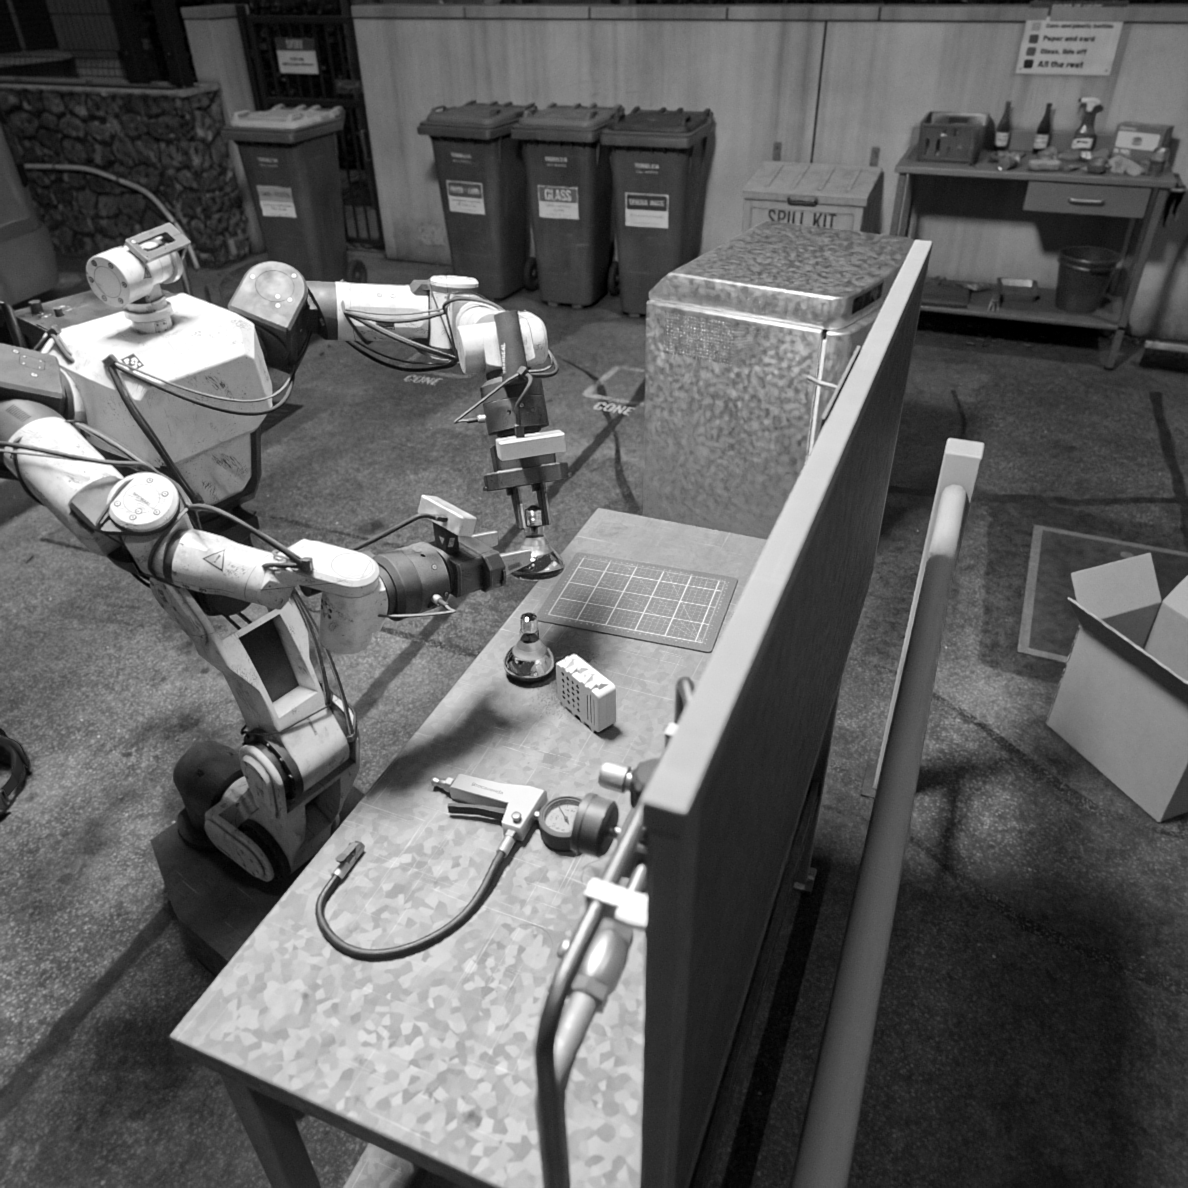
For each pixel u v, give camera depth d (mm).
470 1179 858
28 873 2212
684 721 537
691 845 514
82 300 1388
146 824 2330
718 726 533
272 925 1077
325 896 1097
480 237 5468
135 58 5912
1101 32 4392
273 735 1605
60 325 1303
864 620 2971
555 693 1401
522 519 1332
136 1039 1869
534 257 5772
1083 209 4301
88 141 6283
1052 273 5007
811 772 1269
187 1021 982
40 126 6373
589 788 1242
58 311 1325
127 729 2616
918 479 3736
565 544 3381
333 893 1112
